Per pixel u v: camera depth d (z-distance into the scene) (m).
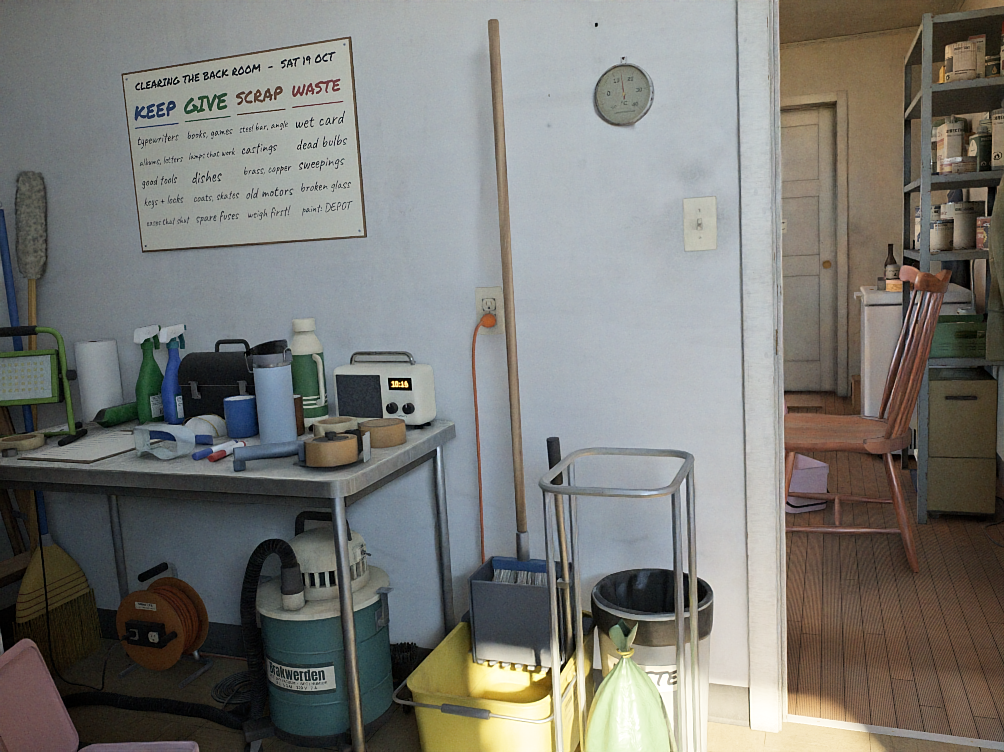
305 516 2.074
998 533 3.241
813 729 2.035
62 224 2.577
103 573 2.736
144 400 2.359
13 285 2.418
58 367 2.185
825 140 6.012
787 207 6.176
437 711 1.723
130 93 2.410
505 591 1.930
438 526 2.182
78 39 2.453
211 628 2.609
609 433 2.076
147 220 2.456
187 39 2.325
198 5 2.297
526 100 2.024
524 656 1.938
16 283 2.678
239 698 2.324
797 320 6.268
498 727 1.679
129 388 2.582
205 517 2.555
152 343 2.389
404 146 2.150
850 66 5.751
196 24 2.308
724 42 1.852
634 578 2.043
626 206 1.979
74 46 2.462
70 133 2.514
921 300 3.122
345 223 2.234
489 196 2.092
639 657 1.830
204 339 2.457
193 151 2.366
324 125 2.212
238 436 2.111
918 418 3.350
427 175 2.140
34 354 2.168
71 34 2.459
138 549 2.668
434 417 2.137
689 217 1.928
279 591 2.055
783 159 6.136
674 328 1.983
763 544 1.970
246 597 1.969
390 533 2.337
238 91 2.287
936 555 3.061
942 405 3.337
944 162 3.234
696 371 1.980
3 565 2.597
